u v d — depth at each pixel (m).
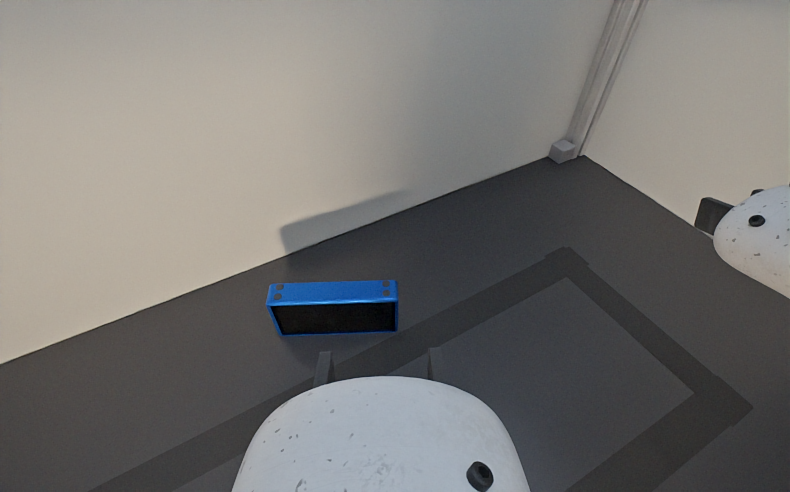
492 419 0.101
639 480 0.341
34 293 0.381
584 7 0.495
